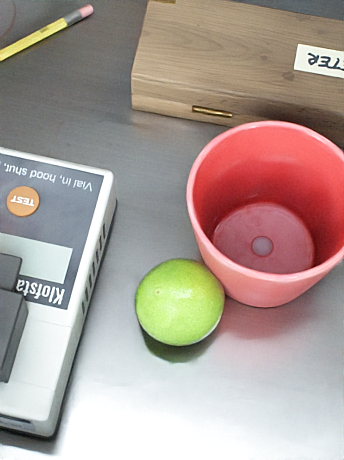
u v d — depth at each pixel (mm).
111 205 791
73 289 742
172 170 835
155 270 756
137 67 809
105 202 767
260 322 795
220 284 763
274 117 823
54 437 764
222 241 808
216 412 771
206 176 750
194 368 782
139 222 820
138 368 782
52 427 742
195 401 774
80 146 841
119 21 880
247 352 787
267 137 754
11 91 857
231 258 803
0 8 883
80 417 769
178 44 816
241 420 770
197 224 717
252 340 790
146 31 819
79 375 779
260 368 783
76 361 783
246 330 792
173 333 746
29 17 880
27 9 883
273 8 828
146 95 829
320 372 782
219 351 787
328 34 820
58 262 748
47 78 861
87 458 759
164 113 849
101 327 792
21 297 704
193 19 823
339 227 756
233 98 809
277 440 765
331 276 807
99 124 848
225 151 751
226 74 808
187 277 746
